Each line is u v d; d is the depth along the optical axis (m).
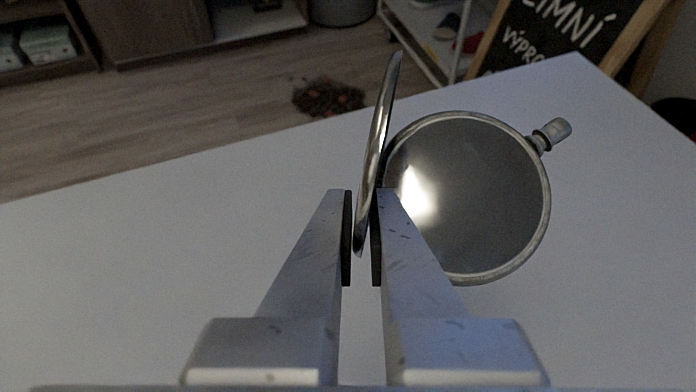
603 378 0.422
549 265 0.499
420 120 0.139
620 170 0.587
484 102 0.680
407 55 2.250
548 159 0.602
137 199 0.571
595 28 1.184
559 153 0.609
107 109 2.019
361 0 2.347
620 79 1.325
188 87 2.113
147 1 1.935
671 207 0.547
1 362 0.442
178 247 0.523
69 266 0.510
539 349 0.440
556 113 0.661
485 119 0.138
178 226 0.542
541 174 0.134
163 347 0.448
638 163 0.594
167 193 0.576
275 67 2.205
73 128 1.941
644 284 0.482
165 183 0.587
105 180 0.592
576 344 0.442
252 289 0.486
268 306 0.066
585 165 0.594
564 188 0.569
